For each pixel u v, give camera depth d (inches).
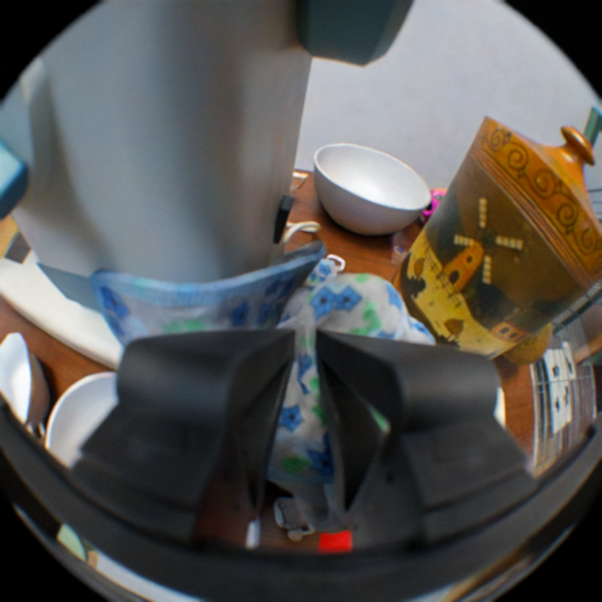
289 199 4.57
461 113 8.96
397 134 11.67
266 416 2.50
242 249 2.60
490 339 5.39
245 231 2.44
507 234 3.69
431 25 4.40
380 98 9.87
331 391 2.88
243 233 2.43
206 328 2.57
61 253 2.09
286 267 3.50
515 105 6.41
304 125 12.27
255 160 2.05
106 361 4.43
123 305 2.32
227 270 2.54
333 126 12.09
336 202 9.49
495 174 3.51
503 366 8.68
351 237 11.26
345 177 12.57
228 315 2.64
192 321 2.45
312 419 3.41
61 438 3.06
